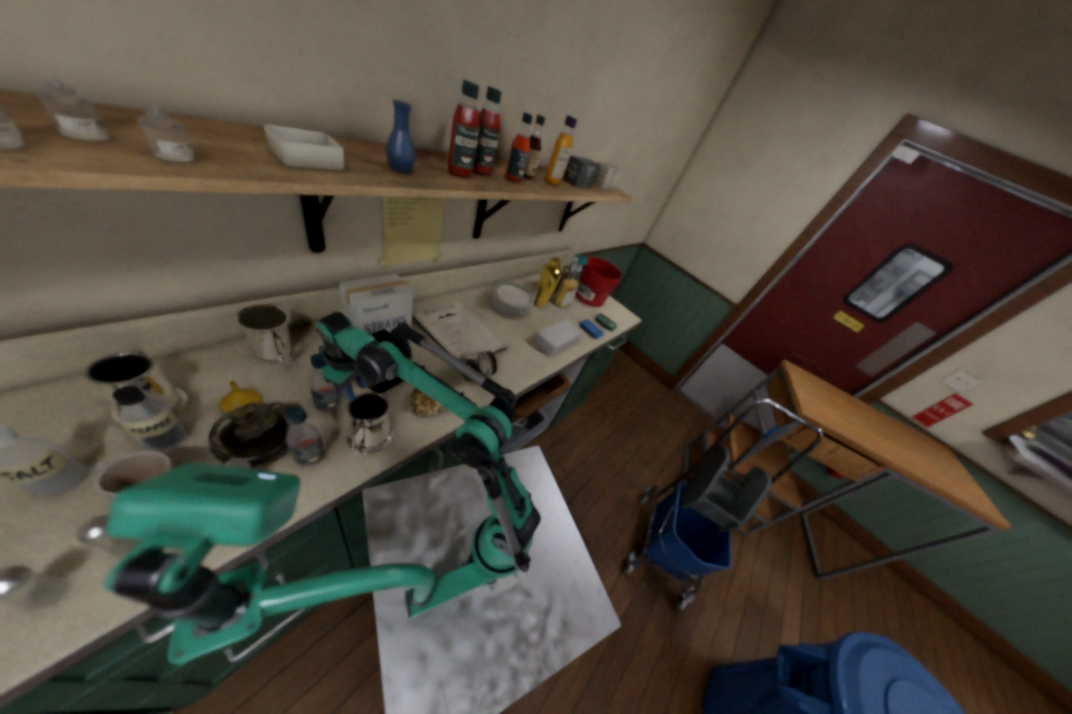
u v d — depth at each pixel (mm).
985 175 1551
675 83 1570
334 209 861
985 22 1398
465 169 852
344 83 711
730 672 1398
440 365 1041
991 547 2004
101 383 578
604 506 1912
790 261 2101
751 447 1556
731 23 1577
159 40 519
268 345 809
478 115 789
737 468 1842
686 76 1597
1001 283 1646
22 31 442
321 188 586
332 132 752
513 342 1251
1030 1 1321
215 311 781
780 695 1128
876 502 2301
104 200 583
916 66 1546
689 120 1901
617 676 1373
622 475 2116
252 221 753
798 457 1458
